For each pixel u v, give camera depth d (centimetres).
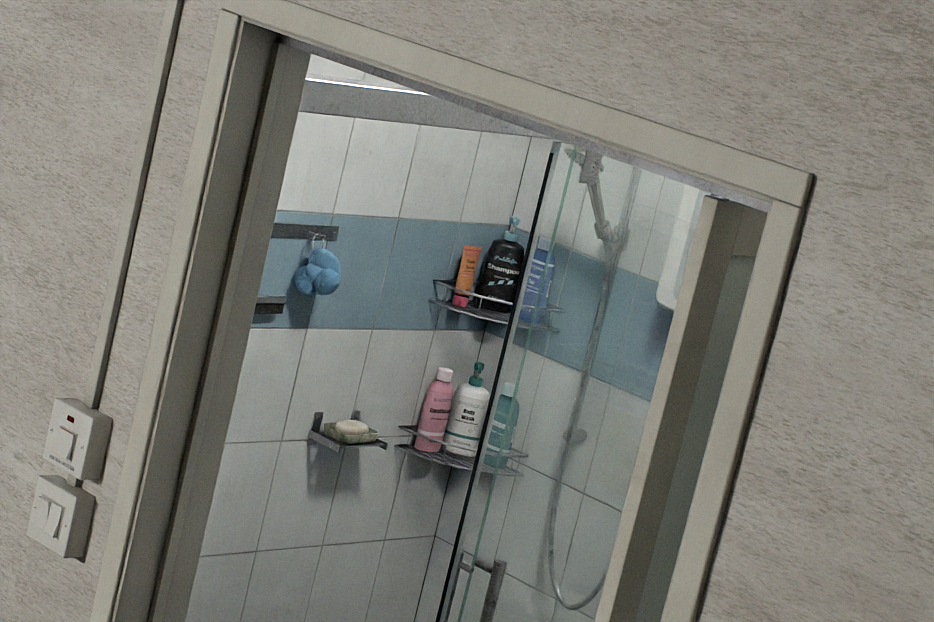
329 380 497.7
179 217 297.6
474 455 525.1
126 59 306.8
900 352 227.2
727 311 257.6
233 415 479.8
